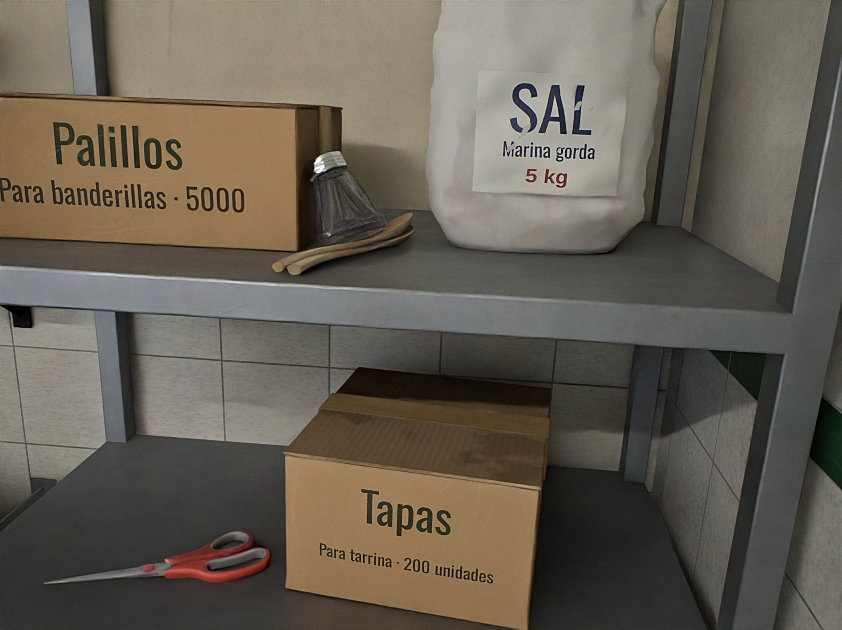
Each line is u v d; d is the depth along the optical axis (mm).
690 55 783
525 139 584
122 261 530
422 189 880
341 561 671
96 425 1009
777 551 509
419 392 803
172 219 587
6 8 864
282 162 569
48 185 584
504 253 623
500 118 587
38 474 1040
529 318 478
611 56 571
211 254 568
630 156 602
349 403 764
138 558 731
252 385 971
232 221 585
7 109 570
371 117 862
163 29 855
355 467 642
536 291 490
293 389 967
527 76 566
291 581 688
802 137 574
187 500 841
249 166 572
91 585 687
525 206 601
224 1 840
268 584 699
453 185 610
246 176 574
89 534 768
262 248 589
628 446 915
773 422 483
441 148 611
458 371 939
